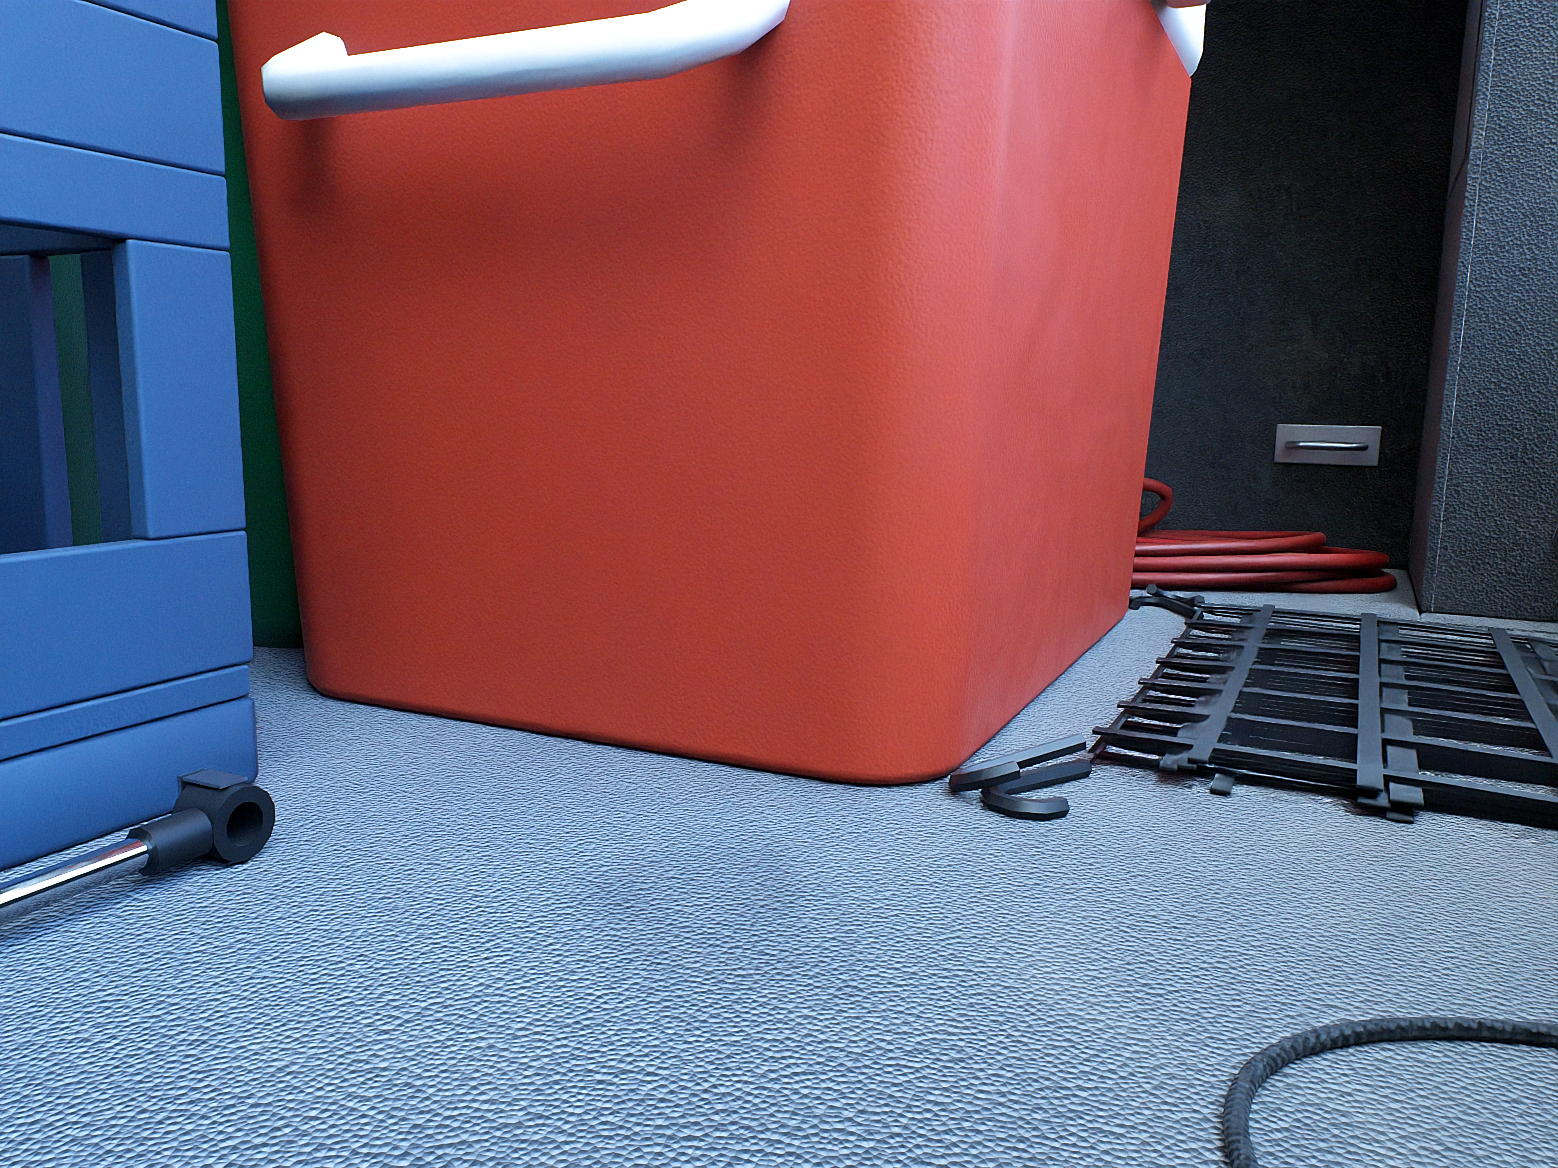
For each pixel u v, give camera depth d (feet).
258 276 1.640
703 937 0.863
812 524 1.151
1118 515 1.881
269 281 1.406
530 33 1.046
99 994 0.771
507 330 1.265
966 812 1.130
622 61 1.008
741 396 1.158
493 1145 0.623
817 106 1.071
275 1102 0.658
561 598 1.299
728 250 1.136
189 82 1.046
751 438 1.162
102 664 1.020
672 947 0.847
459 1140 0.627
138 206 1.013
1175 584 2.422
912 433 1.105
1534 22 2.043
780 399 1.141
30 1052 0.703
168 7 1.022
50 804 0.986
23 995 0.768
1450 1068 0.708
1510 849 1.056
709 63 1.109
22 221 0.929
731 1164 0.611
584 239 1.203
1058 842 1.057
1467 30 2.471
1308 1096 0.677
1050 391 1.364
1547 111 2.052
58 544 1.198
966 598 1.176
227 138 1.591
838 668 1.167
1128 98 1.538
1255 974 0.820
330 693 1.493
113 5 0.979
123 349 1.030
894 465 1.111
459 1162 0.609
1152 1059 0.713
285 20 1.318
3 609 0.940
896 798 1.166
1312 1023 0.757
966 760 1.264
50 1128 0.632
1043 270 1.265
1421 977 0.819
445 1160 0.610
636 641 1.266
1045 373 1.332
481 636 1.359
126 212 1.004
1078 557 1.637
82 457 1.883
